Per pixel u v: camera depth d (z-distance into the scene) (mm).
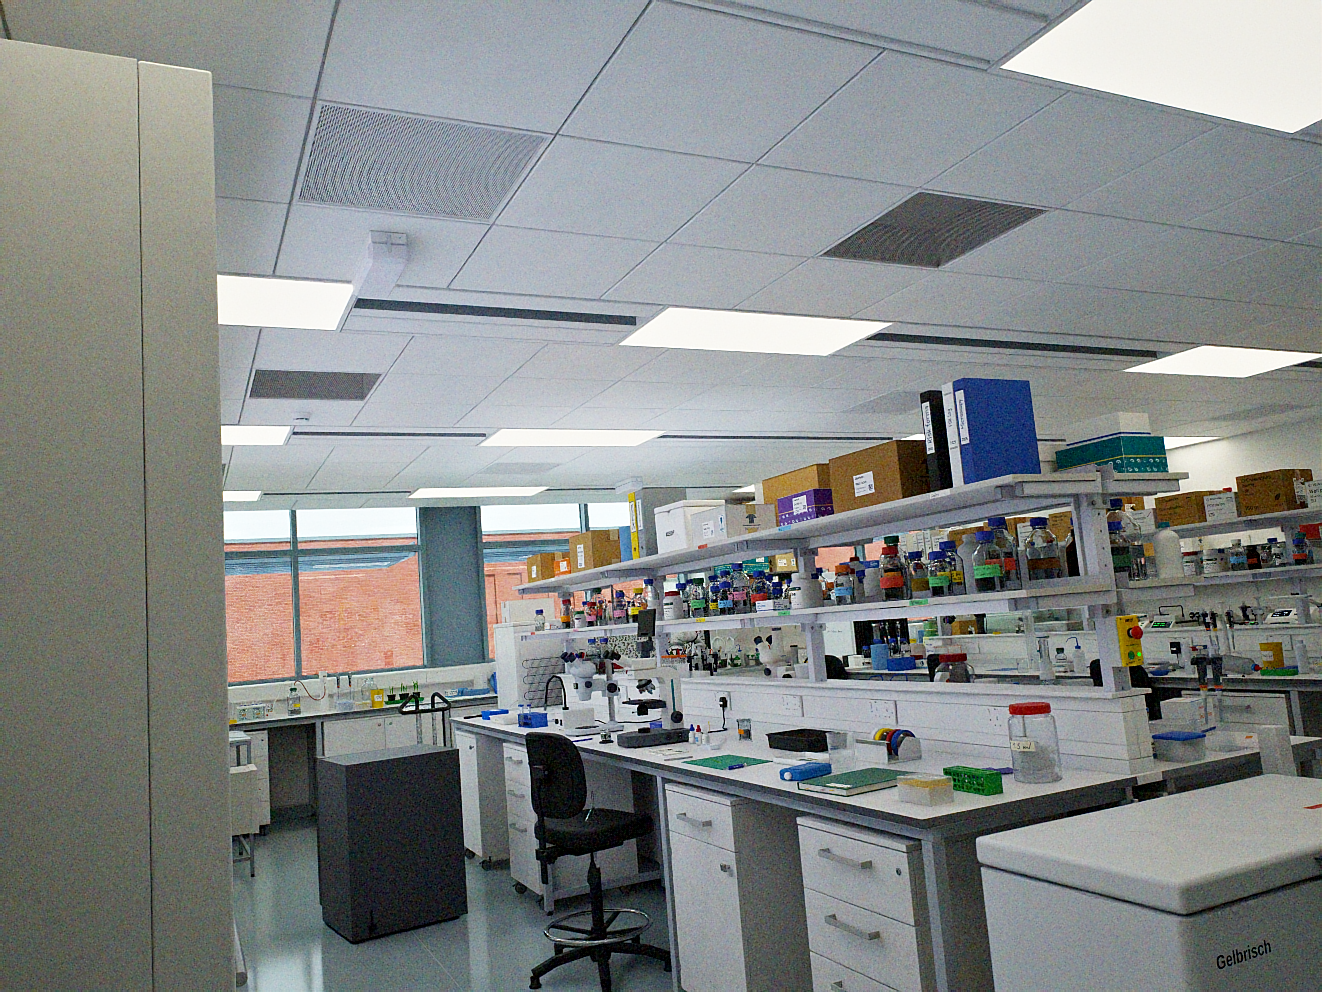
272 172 2677
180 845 1338
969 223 3737
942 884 2423
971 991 2522
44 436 1340
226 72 2203
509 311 4081
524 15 2086
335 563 10347
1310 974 1991
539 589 6803
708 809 3445
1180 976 1876
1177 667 5839
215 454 1428
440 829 5127
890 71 2421
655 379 5290
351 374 4724
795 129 2679
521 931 4818
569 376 5085
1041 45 2364
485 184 2854
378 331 4119
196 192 1470
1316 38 2432
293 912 5513
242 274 3372
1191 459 9547
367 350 4355
